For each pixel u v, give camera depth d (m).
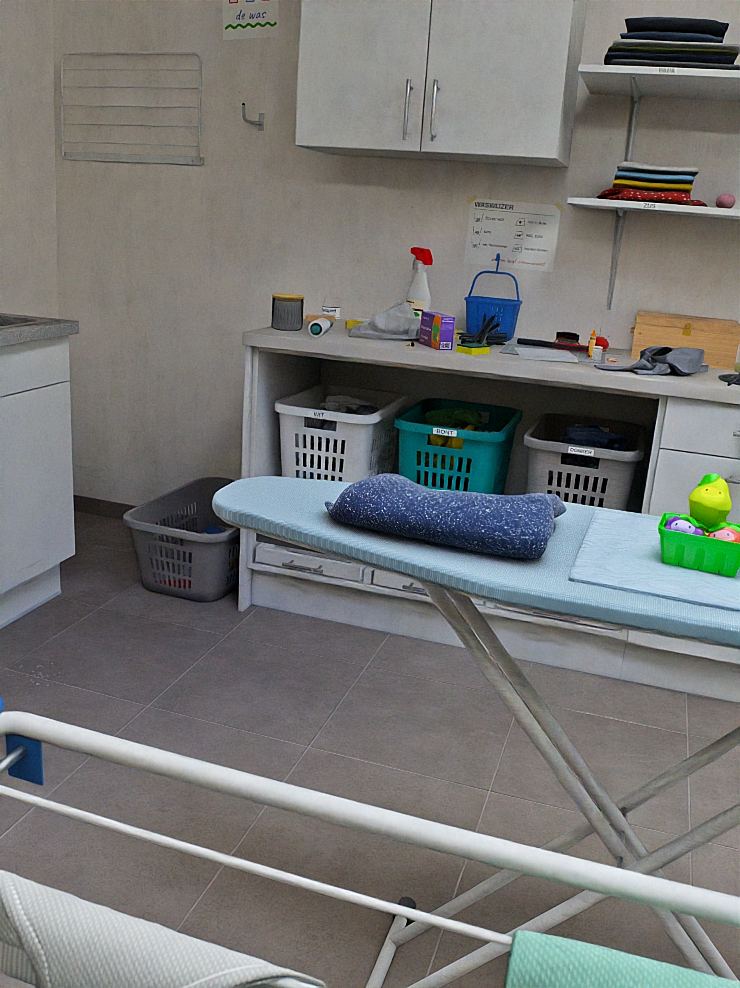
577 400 2.926
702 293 2.743
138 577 3.088
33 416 2.552
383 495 1.144
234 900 1.662
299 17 2.903
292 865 1.767
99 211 3.315
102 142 3.212
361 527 1.182
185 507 3.534
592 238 2.802
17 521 2.553
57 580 2.891
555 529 1.229
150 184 3.223
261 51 2.971
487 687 2.517
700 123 2.620
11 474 2.497
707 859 1.859
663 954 1.597
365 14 2.521
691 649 2.454
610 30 2.629
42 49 3.146
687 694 2.548
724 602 1.005
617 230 2.757
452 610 1.221
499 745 2.236
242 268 3.196
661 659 2.551
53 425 2.647
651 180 2.481
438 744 2.223
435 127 2.544
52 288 3.426
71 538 2.822
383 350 2.485
